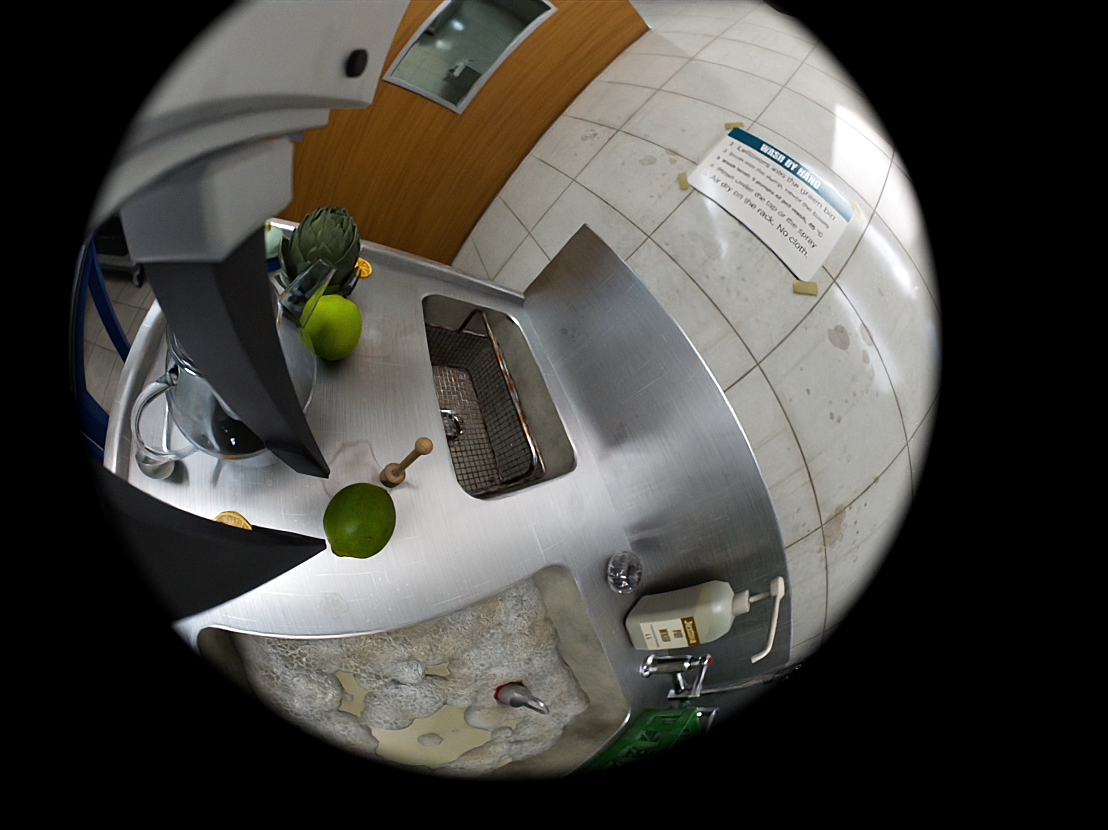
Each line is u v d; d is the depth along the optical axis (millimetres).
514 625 197
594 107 523
